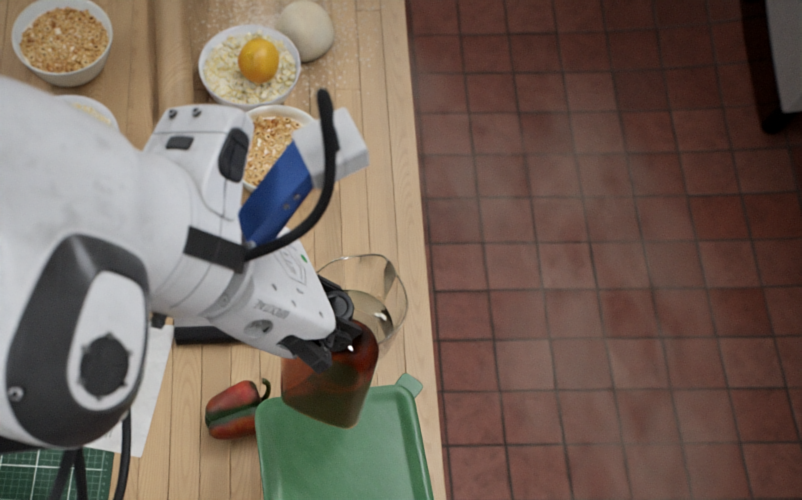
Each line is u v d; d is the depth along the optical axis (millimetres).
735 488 1978
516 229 2219
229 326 503
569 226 2224
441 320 2124
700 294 2157
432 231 2216
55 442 390
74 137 360
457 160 2294
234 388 1000
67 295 360
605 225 2227
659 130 2334
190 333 1078
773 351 2104
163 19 1218
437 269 2176
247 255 475
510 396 2053
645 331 2119
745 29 2448
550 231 2218
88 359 373
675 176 2282
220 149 442
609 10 2480
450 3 2487
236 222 461
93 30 1217
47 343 358
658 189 2267
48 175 350
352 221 1165
